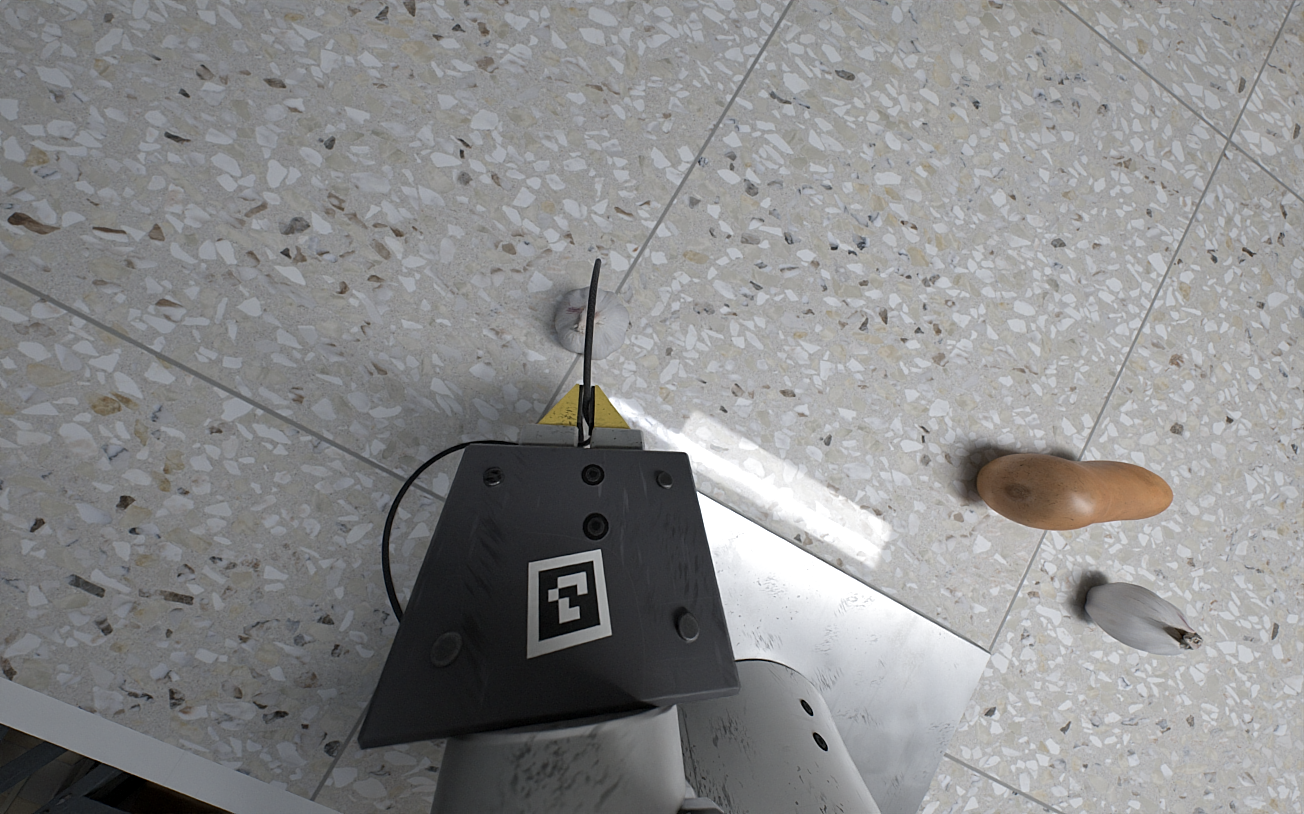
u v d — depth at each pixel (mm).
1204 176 276
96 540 184
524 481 94
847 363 237
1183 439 271
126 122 188
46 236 183
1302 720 282
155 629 187
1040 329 256
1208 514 273
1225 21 281
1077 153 262
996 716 248
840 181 238
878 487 239
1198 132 276
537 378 212
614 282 219
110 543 185
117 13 188
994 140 253
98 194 186
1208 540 272
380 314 202
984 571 248
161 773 189
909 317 243
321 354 198
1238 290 279
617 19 221
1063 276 259
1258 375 281
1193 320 273
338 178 200
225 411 192
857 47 241
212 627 190
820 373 235
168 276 189
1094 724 258
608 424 132
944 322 247
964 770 244
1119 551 262
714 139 228
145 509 187
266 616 193
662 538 91
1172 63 274
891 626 220
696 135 226
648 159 222
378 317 202
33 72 183
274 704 193
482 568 76
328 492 198
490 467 95
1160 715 265
